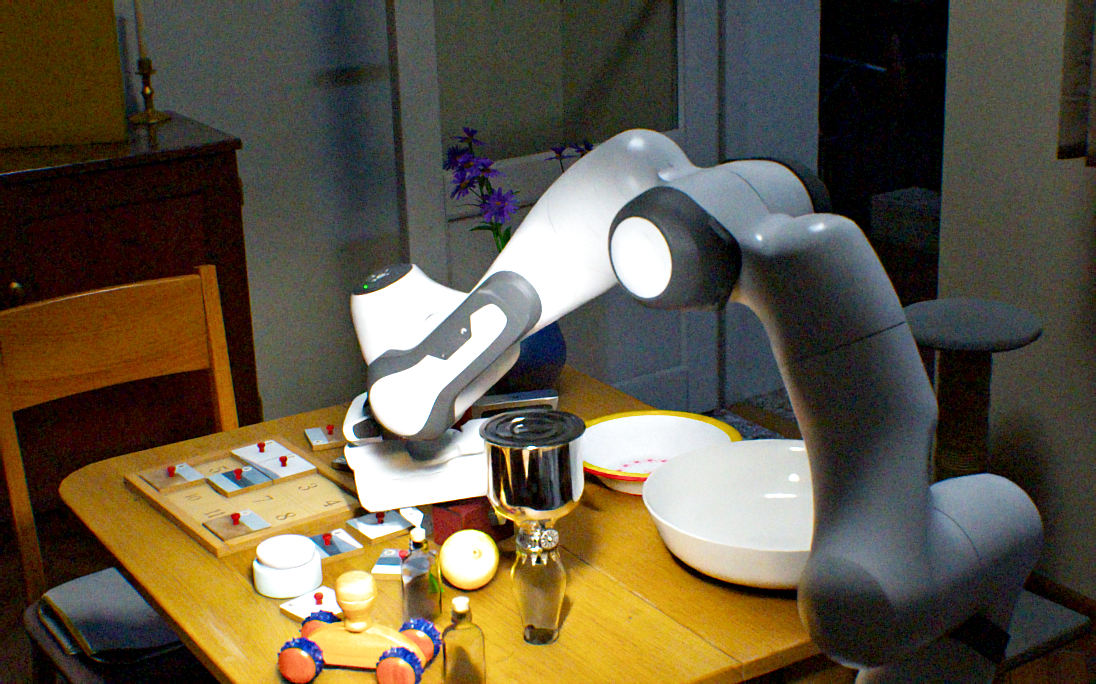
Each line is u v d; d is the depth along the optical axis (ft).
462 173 7.384
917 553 4.363
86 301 8.340
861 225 19.946
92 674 7.533
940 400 10.317
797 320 4.504
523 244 5.183
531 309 5.174
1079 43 9.266
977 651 4.574
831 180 17.822
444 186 12.371
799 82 14.243
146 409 12.130
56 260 11.517
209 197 11.971
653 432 7.167
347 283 14.357
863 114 19.350
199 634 5.817
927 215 18.764
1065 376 10.678
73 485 7.088
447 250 12.517
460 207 12.488
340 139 13.988
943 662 4.670
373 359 5.922
